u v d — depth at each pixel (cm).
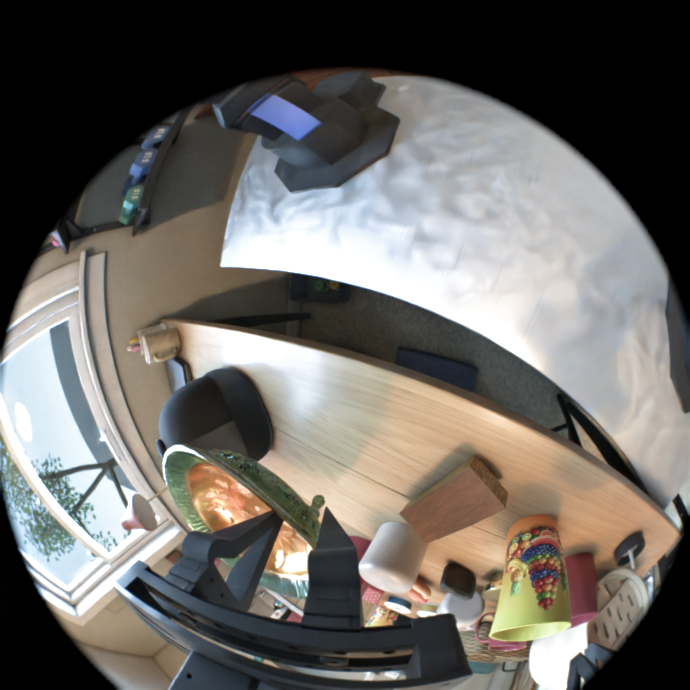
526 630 8.0
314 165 13.3
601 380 11.1
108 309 27.0
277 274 80.7
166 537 71.9
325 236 20.3
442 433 17.8
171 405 24.9
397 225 16.1
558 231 7.2
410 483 22.3
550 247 9.0
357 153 11.1
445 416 17.0
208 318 63.1
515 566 12.3
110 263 19.6
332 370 21.0
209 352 33.2
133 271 28.6
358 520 30.9
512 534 16.1
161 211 23.0
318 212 18.8
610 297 6.6
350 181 14.7
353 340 97.5
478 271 14.8
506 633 9.0
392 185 13.3
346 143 9.5
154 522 44.0
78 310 18.3
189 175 19.8
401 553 21.7
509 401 71.6
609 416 11.3
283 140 7.7
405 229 16.0
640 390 7.0
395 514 25.9
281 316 85.4
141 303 37.0
